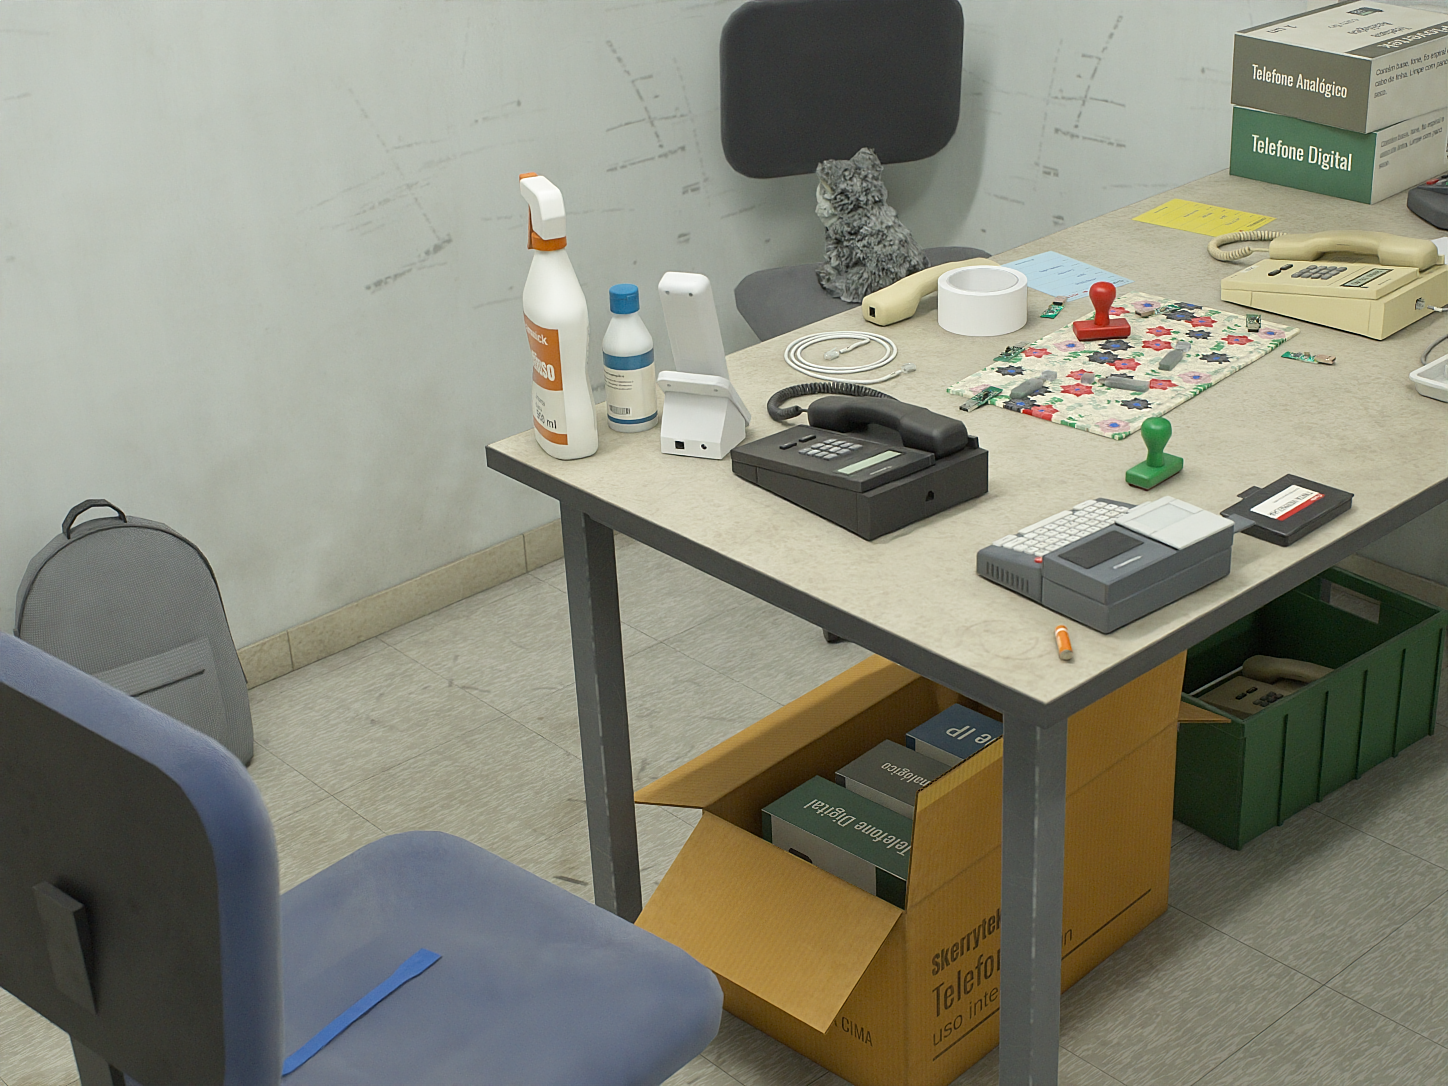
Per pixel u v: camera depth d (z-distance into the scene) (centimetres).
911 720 270.4
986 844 233.8
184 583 295.9
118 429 302.5
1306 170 284.0
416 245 326.7
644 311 361.6
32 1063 254.0
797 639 336.2
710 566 200.7
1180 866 278.1
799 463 205.5
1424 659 294.2
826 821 245.8
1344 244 247.6
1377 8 293.2
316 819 297.4
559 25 332.0
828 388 231.0
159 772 145.6
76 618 288.3
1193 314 246.1
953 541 198.9
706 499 209.4
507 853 287.9
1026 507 204.5
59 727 153.1
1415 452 211.3
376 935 196.8
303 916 199.4
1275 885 273.5
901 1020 233.3
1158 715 253.2
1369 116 273.7
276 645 331.0
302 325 317.5
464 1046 182.3
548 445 219.7
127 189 292.4
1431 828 283.0
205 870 144.7
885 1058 237.7
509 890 201.4
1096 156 350.8
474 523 351.0
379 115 315.4
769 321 331.6
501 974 190.8
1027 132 360.1
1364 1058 243.8
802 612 192.4
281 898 202.4
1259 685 309.1
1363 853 278.8
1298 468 209.3
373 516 336.9
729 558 198.1
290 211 310.3
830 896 231.7
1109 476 209.7
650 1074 180.6
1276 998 253.8
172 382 306.0
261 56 299.7
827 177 333.4
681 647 335.7
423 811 297.9
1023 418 223.2
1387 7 293.4
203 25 292.5
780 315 333.1
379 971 192.0
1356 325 238.4
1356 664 282.5
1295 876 275.0
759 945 232.4
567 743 312.0
